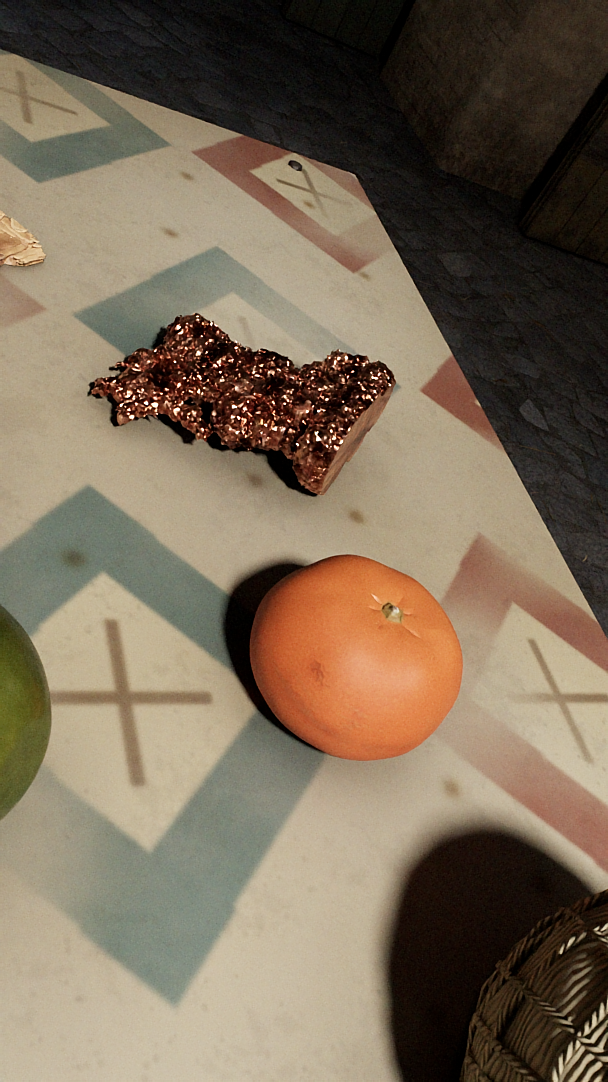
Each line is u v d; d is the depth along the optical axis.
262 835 0.201
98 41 2.419
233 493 0.270
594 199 2.885
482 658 0.273
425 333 0.396
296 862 0.200
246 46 2.935
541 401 2.233
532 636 0.291
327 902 0.197
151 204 0.360
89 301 0.299
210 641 0.229
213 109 2.477
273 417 0.268
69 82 0.396
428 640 0.210
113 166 0.366
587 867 0.238
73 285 0.301
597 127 2.690
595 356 2.580
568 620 0.306
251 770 0.210
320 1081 0.172
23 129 0.352
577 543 1.880
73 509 0.237
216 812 0.199
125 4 2.684
